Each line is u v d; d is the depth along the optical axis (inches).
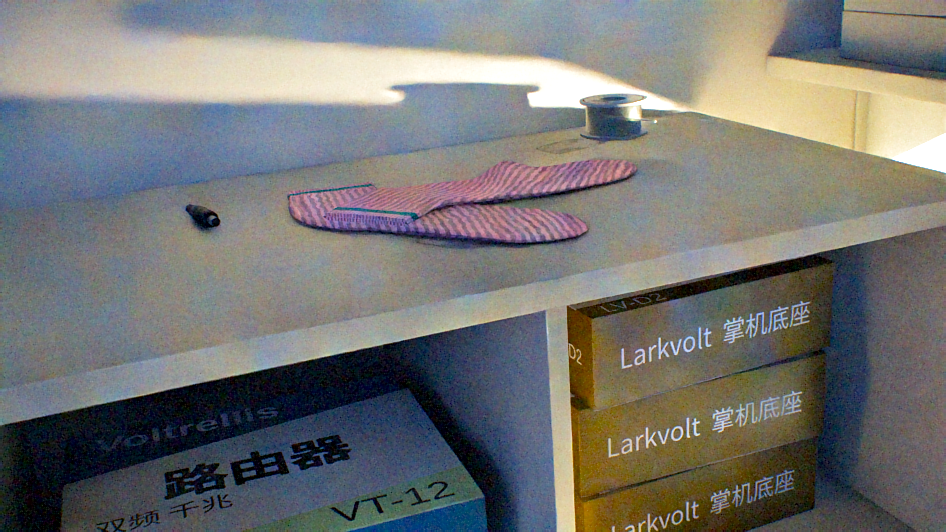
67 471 24.98
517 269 20.37
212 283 20.77
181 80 29.05
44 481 30.23
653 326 25.03
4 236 25.37
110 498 23.61
